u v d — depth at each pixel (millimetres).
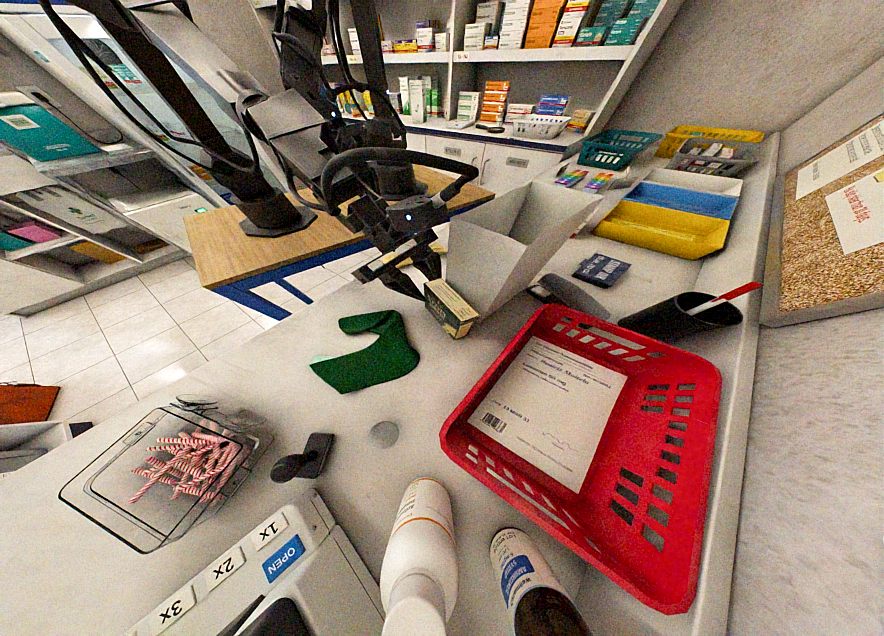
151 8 161
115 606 173
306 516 178
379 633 144
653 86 761
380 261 1760
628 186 627
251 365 304
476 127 948
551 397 261
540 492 193
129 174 1376
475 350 309
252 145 266
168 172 1365
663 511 167
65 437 899
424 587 104
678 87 735
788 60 603
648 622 131
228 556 160
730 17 600
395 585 109
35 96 1025
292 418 258
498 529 194
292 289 951
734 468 160
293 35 235
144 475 219
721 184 576
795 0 542
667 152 766
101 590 178
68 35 198
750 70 644
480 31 784
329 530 183
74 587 180
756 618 114
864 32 529
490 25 778
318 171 187
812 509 126
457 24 794
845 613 99
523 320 340
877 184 250
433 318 348
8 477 229
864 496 117
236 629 129
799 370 181
